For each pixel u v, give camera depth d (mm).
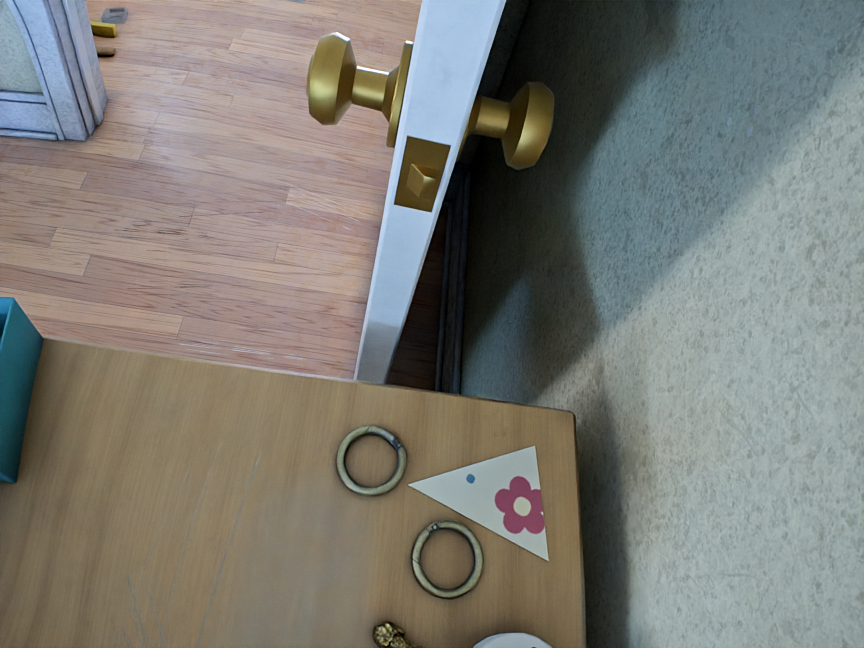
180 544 370
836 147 278
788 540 274
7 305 364
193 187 1402
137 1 1681
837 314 268
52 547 349
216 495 388
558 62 811
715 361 362
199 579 363
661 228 455
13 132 1354
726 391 347
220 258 1328
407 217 362
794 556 267
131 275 1264
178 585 358
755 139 351
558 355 634
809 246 294
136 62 1557
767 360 315
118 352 419
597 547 479
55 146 1378
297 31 1735
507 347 845
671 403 404
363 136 1589
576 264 623
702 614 330
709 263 385
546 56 881
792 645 251
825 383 270
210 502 386
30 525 351
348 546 390
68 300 1207
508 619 389
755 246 340
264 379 432
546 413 466
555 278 683
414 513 409
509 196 980
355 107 1634
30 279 1209
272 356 1243
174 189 1389
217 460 399
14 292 1187
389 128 340
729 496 328
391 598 381
